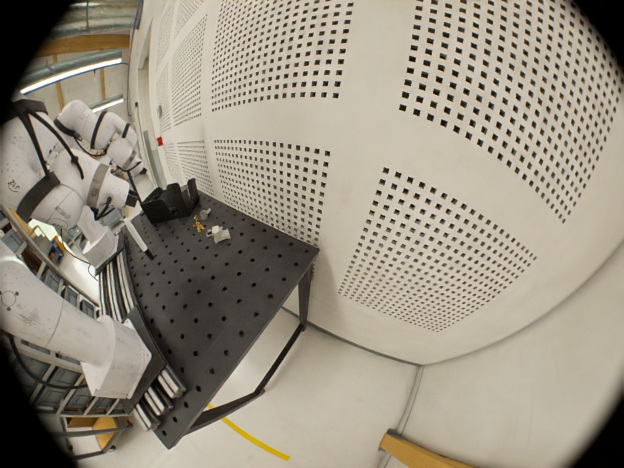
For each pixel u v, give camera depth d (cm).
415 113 18.5
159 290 23.2
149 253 27.0
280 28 13.0
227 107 31.7
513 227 16.3
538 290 14.0
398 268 39.0
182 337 18.7
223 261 34.6
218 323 23.3
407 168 24.2
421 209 28.2
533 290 15.4
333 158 29.9
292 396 63.0
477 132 13.5
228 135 38.2
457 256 27.5
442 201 23.9
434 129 17.7
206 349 18.6
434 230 28.5
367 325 65.4
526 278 16.7
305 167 35.1
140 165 24.6
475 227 22.4
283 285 32.9
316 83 21.9
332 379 75.4
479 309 30.1
